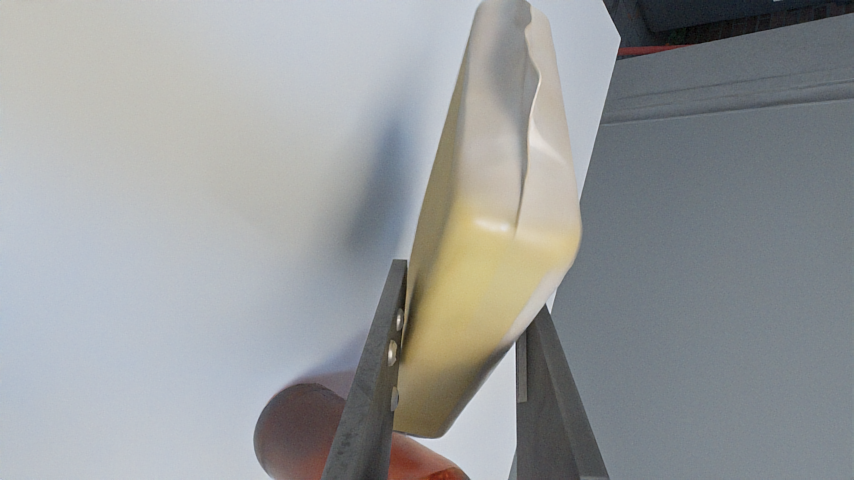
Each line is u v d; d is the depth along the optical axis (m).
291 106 0.276
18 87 0.187
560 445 0.076
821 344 0.646
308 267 0.293
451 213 0.085
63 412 0.206
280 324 0.282
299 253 0.288
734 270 0.752
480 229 0.082
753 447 0.654
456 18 0.379
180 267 0.237
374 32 0.318
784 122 0.783
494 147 0.090
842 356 0.627
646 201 0.896
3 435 0.191
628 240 0.891
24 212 0.191
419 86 0.354
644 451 0.742
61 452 0.206
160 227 0.229
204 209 0.244
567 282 0.944
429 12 0.356
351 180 0.313
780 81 0.860
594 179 0.992
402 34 0.337
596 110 0.588
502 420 0.478
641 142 0.950
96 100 0.206
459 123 0.104
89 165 0.206
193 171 0.238
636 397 0.779
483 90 0.107
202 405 0.251
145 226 0.224
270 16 0.263
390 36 0.329
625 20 2.514
